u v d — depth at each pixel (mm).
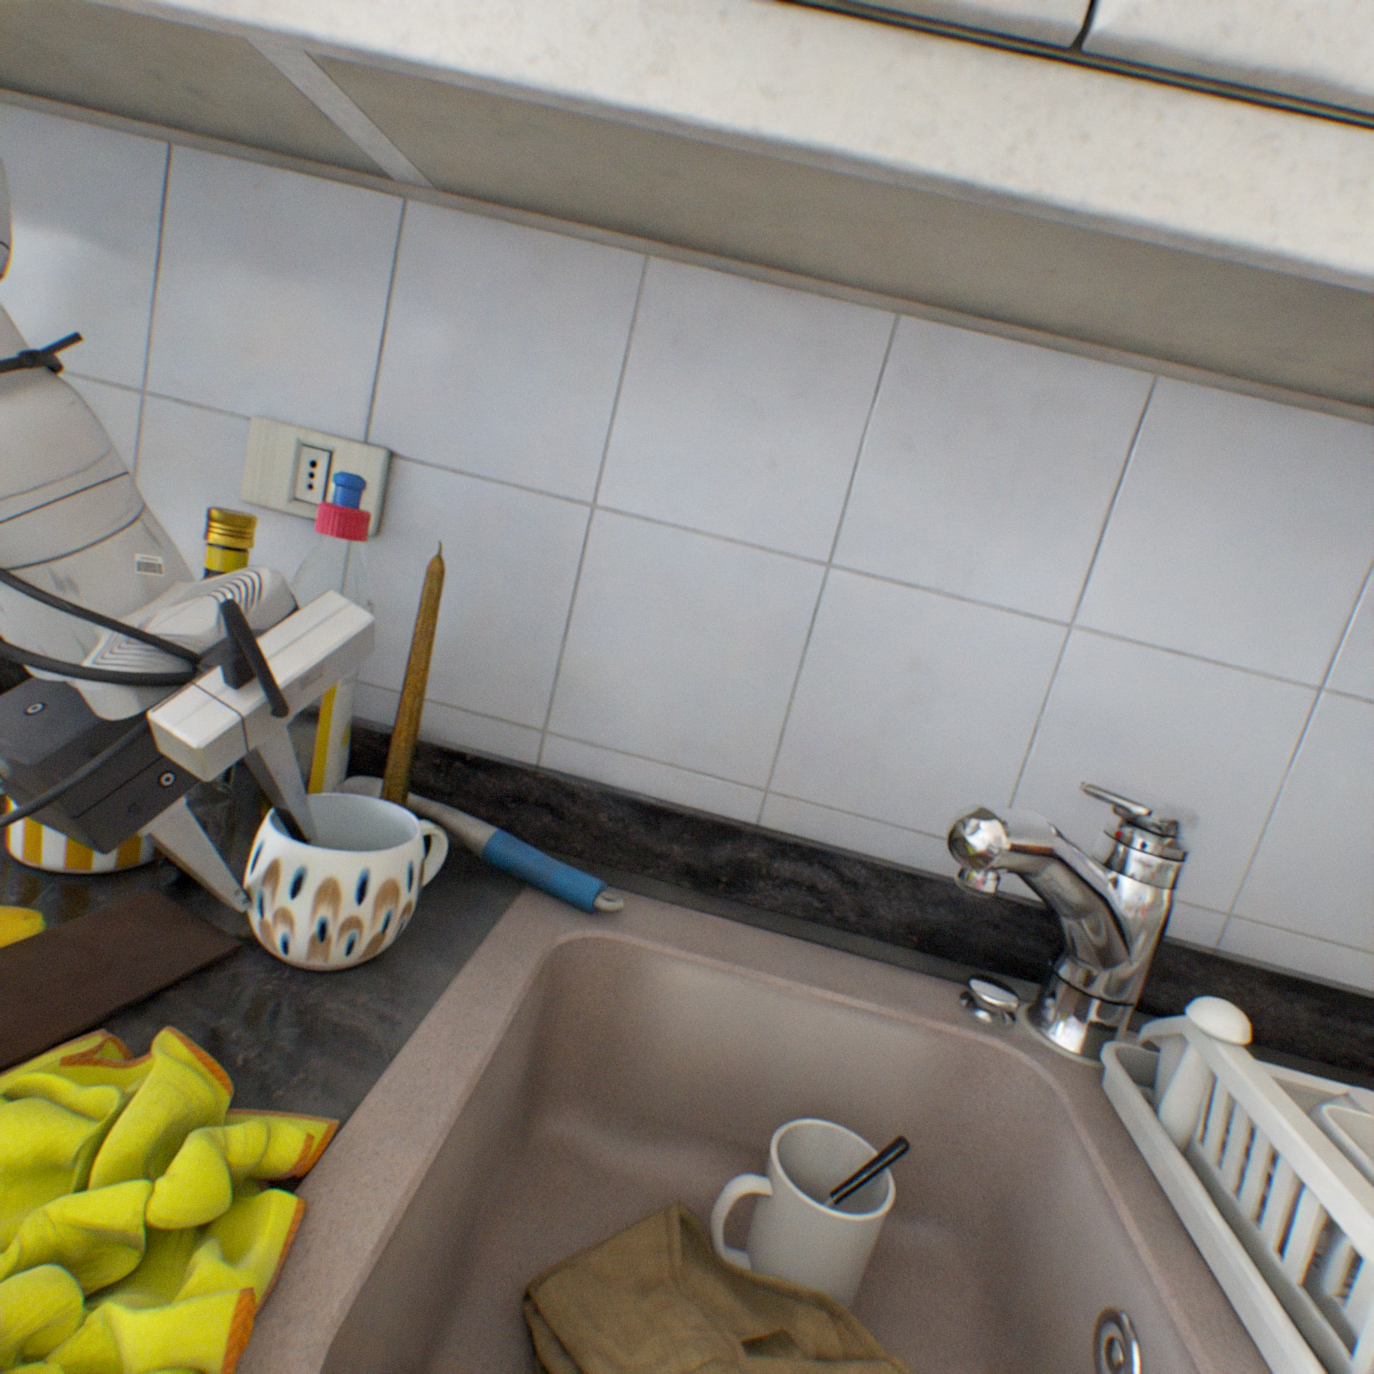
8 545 311
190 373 701
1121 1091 521
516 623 711
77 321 702
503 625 712
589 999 606
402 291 672
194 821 418
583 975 600
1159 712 671
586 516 689
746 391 659
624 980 605
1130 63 311
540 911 606
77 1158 307
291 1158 332
